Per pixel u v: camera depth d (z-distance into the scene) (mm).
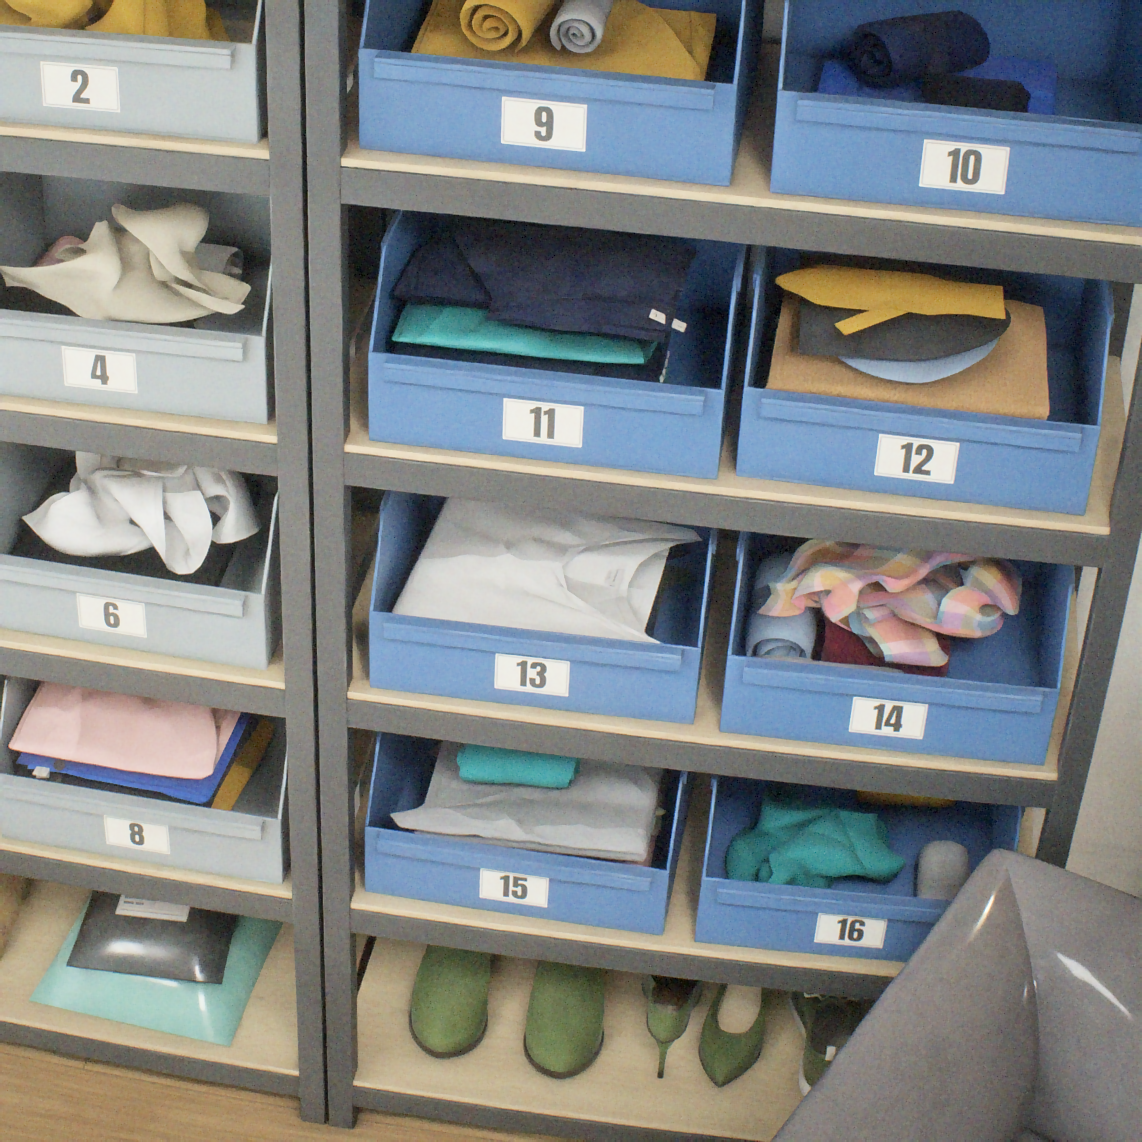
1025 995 2362
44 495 2999
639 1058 3024
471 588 2704
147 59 2338
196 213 2706
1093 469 2451
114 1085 3106
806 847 2807
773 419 2407
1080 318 2641
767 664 2532
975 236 2231
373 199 2359
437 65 2282
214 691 2711
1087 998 2349
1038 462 2355
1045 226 2214
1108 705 2975
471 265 2535
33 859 2917
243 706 2712
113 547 2771
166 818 2825
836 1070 2201
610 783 2854
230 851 2852
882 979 2707
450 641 2600
